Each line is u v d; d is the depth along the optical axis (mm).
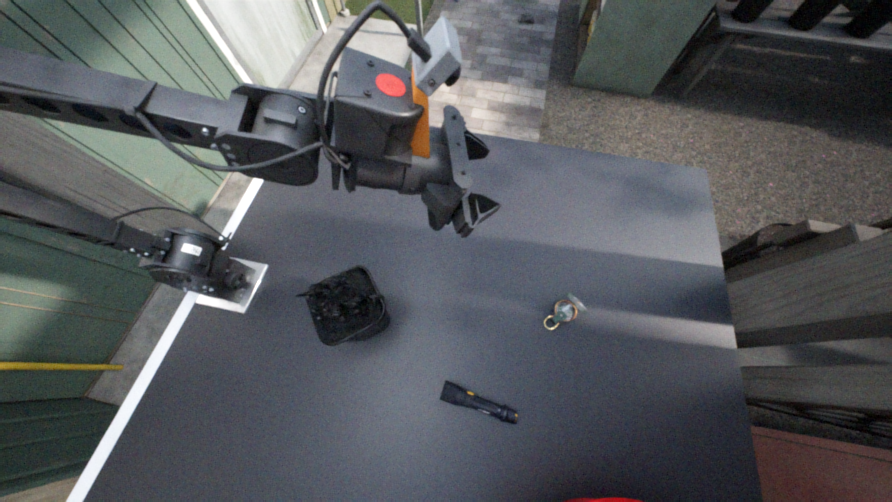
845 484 526
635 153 1783
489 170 775
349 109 201
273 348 595
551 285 651
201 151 1503
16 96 197
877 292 471
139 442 530
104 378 1274
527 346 599
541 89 1998
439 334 608
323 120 210
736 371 582
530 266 668
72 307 1139
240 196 1647
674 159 1766
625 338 606
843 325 535
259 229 702
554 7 2372
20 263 985
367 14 164
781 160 1767
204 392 563
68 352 1148
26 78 193
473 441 533
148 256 450
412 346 598
